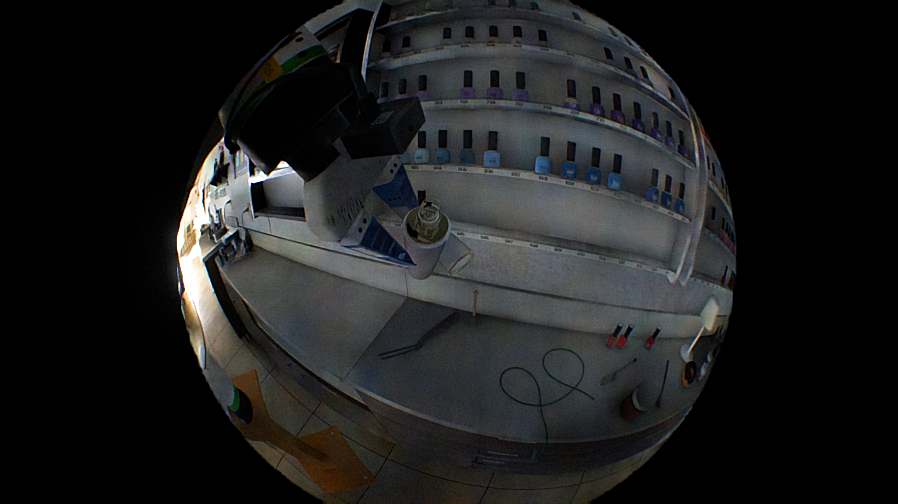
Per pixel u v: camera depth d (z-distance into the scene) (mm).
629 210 390
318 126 119
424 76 366
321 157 135
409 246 225
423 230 205
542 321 590
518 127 399
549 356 501
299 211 658
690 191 264
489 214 508
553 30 239
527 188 454
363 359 484
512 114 389
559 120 363
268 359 1159
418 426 458
